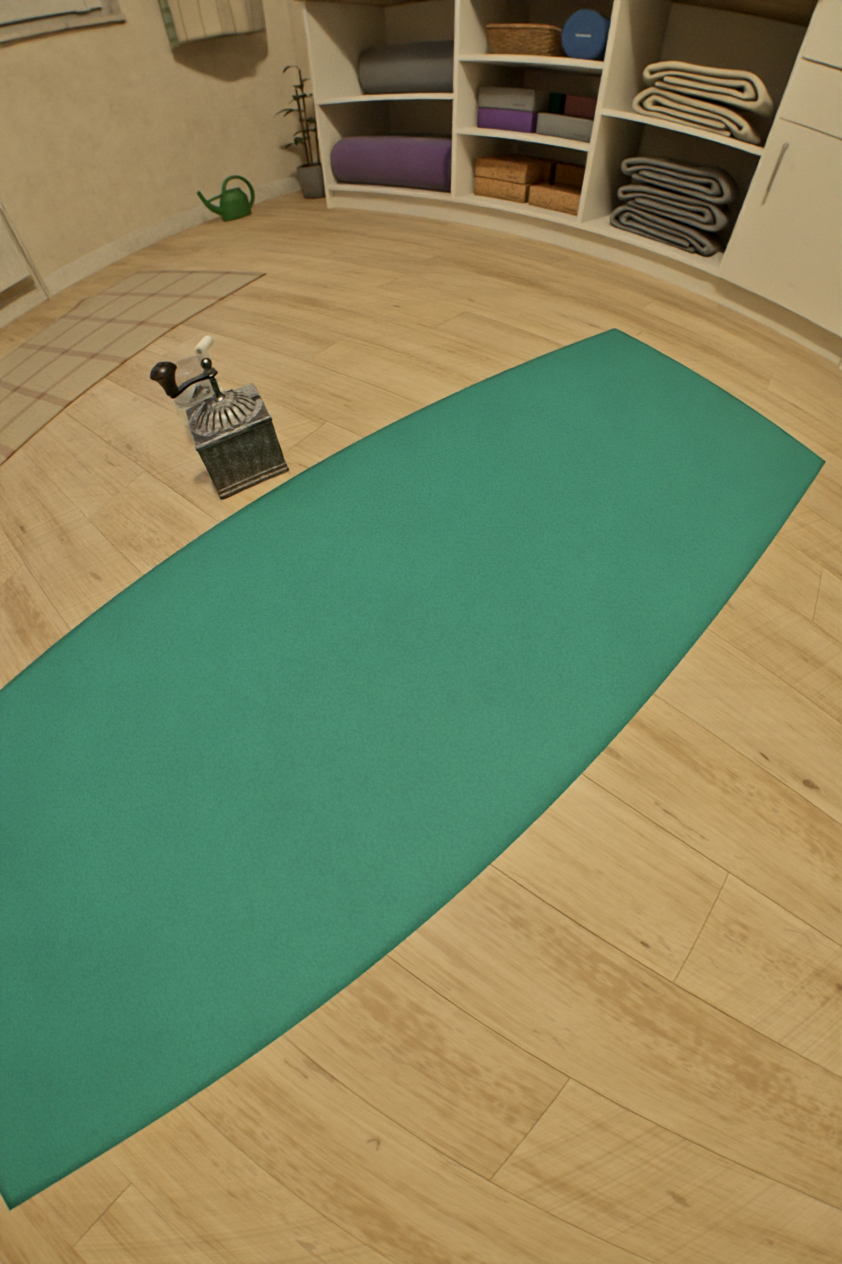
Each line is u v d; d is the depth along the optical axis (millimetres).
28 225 1066
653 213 1073
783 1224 229
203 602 573
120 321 1055
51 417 819
